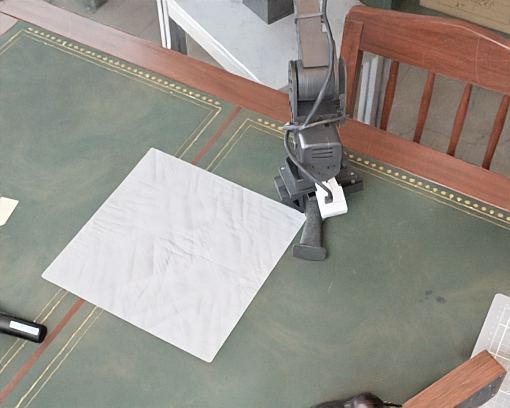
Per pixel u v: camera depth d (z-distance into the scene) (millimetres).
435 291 1230
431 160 1396
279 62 1594
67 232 1306
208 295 1228
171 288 1236
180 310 1211
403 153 1406
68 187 1365
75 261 1269
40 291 1236
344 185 1277
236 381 1139
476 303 1216
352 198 1345
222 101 1491
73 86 1520
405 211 1327
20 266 1265
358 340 1178
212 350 1169
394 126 2528
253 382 1138
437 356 1161
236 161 1398
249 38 1640
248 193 1352
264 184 1365
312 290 1233
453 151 1502
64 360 1162
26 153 1414
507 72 1355
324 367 1152
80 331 1192
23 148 1422
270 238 1293
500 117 1414
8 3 1677
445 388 1050
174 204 1339
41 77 1536
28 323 1170
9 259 1273
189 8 1702
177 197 1348
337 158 1150
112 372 1150
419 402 1038
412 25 1382
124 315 1207
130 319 1202
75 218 1323
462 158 2442
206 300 1222
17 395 1129
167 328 1192
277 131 1442
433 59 1402
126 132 1444
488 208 1329
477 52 1358
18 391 1133
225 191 1355
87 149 1419
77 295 1231
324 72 1142
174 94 1504
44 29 1624
